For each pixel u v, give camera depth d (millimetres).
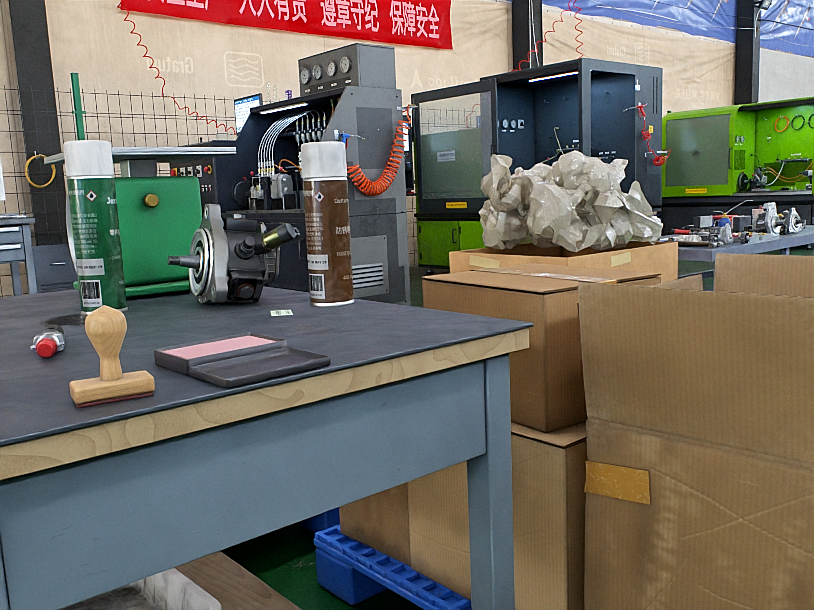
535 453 1250
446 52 9151
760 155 9852
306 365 689
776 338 892
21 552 563
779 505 936
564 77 7172
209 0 7093
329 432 737
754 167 9931
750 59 13486
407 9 8608
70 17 6385
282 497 709
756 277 1338
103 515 600
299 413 713
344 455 752
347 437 752
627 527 1094
